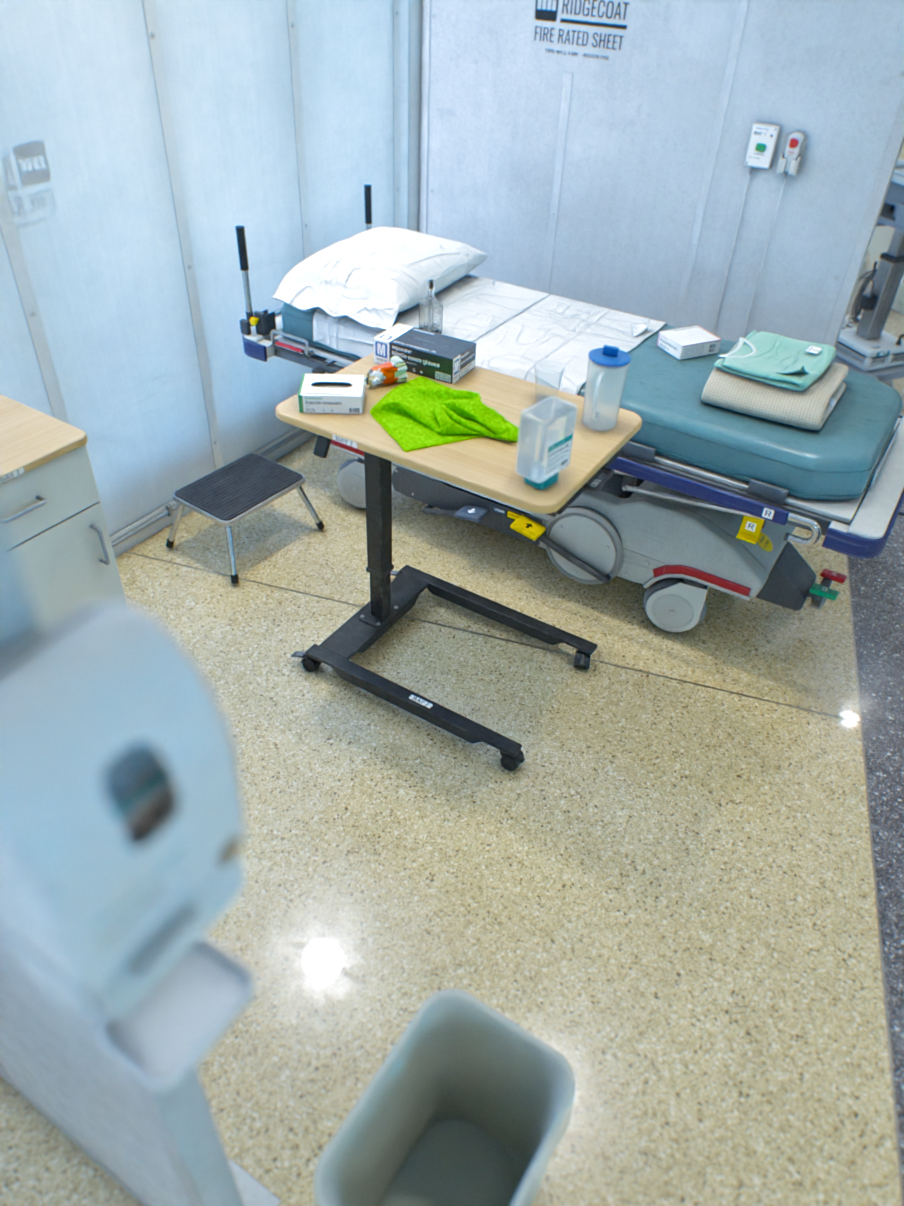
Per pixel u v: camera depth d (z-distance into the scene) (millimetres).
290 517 3191
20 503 2010
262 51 2716
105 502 2840
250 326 2948
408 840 2115
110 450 2780
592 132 3171
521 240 3545
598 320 2838
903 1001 1848
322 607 2795
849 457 2192
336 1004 1796
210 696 577
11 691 506
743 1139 1627
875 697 2570
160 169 2555
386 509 2395
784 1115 1663
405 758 2317
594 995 1832
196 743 567
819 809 2238
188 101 2552
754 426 2299
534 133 3287
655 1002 1825
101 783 514
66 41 2185
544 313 2868
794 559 2652
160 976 646
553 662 2634
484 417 1977
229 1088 1662
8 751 483
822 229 2934
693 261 3218
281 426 3473
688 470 2375
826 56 2679
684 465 2382
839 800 2263
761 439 2249
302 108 2945
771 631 2789
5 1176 1535
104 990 591
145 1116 1021
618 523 2642
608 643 2712
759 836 2165
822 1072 1727
